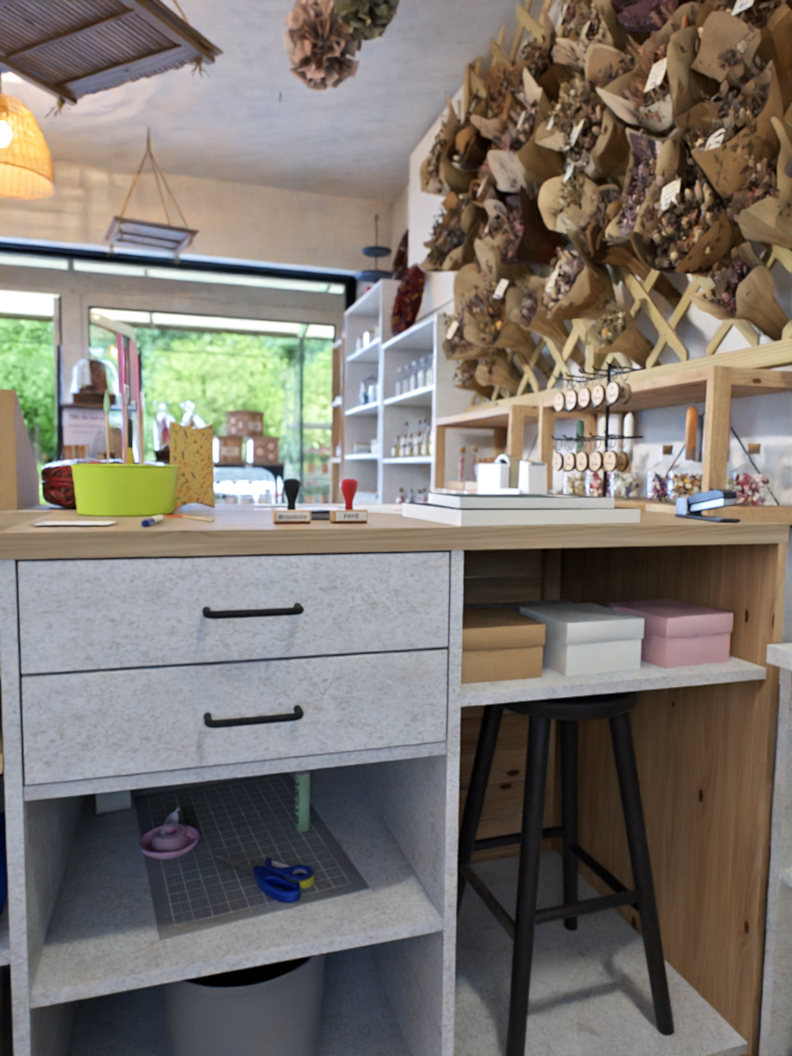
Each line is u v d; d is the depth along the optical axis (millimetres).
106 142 3550
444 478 2810
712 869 1249
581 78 1785
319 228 4190
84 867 1112
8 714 805
